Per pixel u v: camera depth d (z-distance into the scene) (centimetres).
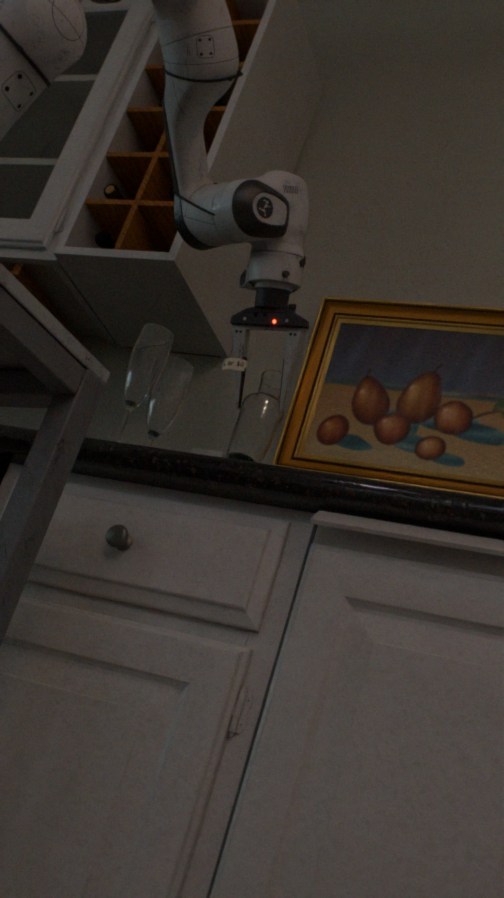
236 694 111.6
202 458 123.5
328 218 215.2
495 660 102.6
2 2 107.2
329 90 233.8
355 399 188.6
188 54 141.7
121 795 109.5
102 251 184.7
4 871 109.3
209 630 117.6
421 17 236.0
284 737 105.2
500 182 205.7
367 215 212.3
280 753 104.5
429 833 96.5
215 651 113.9
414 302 191.4
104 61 212.8
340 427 186.9
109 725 113.6
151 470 125.8
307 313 204.8
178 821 106.0
